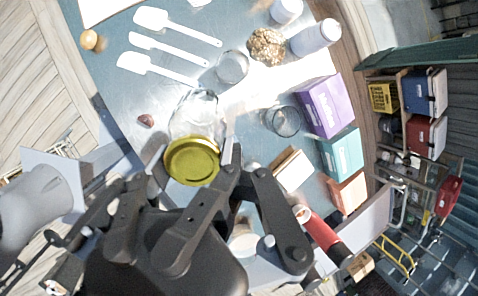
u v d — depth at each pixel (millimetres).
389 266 1582
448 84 925
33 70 699
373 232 932
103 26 291
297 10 357
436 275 1125
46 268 1153
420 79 959
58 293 830
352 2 1230
